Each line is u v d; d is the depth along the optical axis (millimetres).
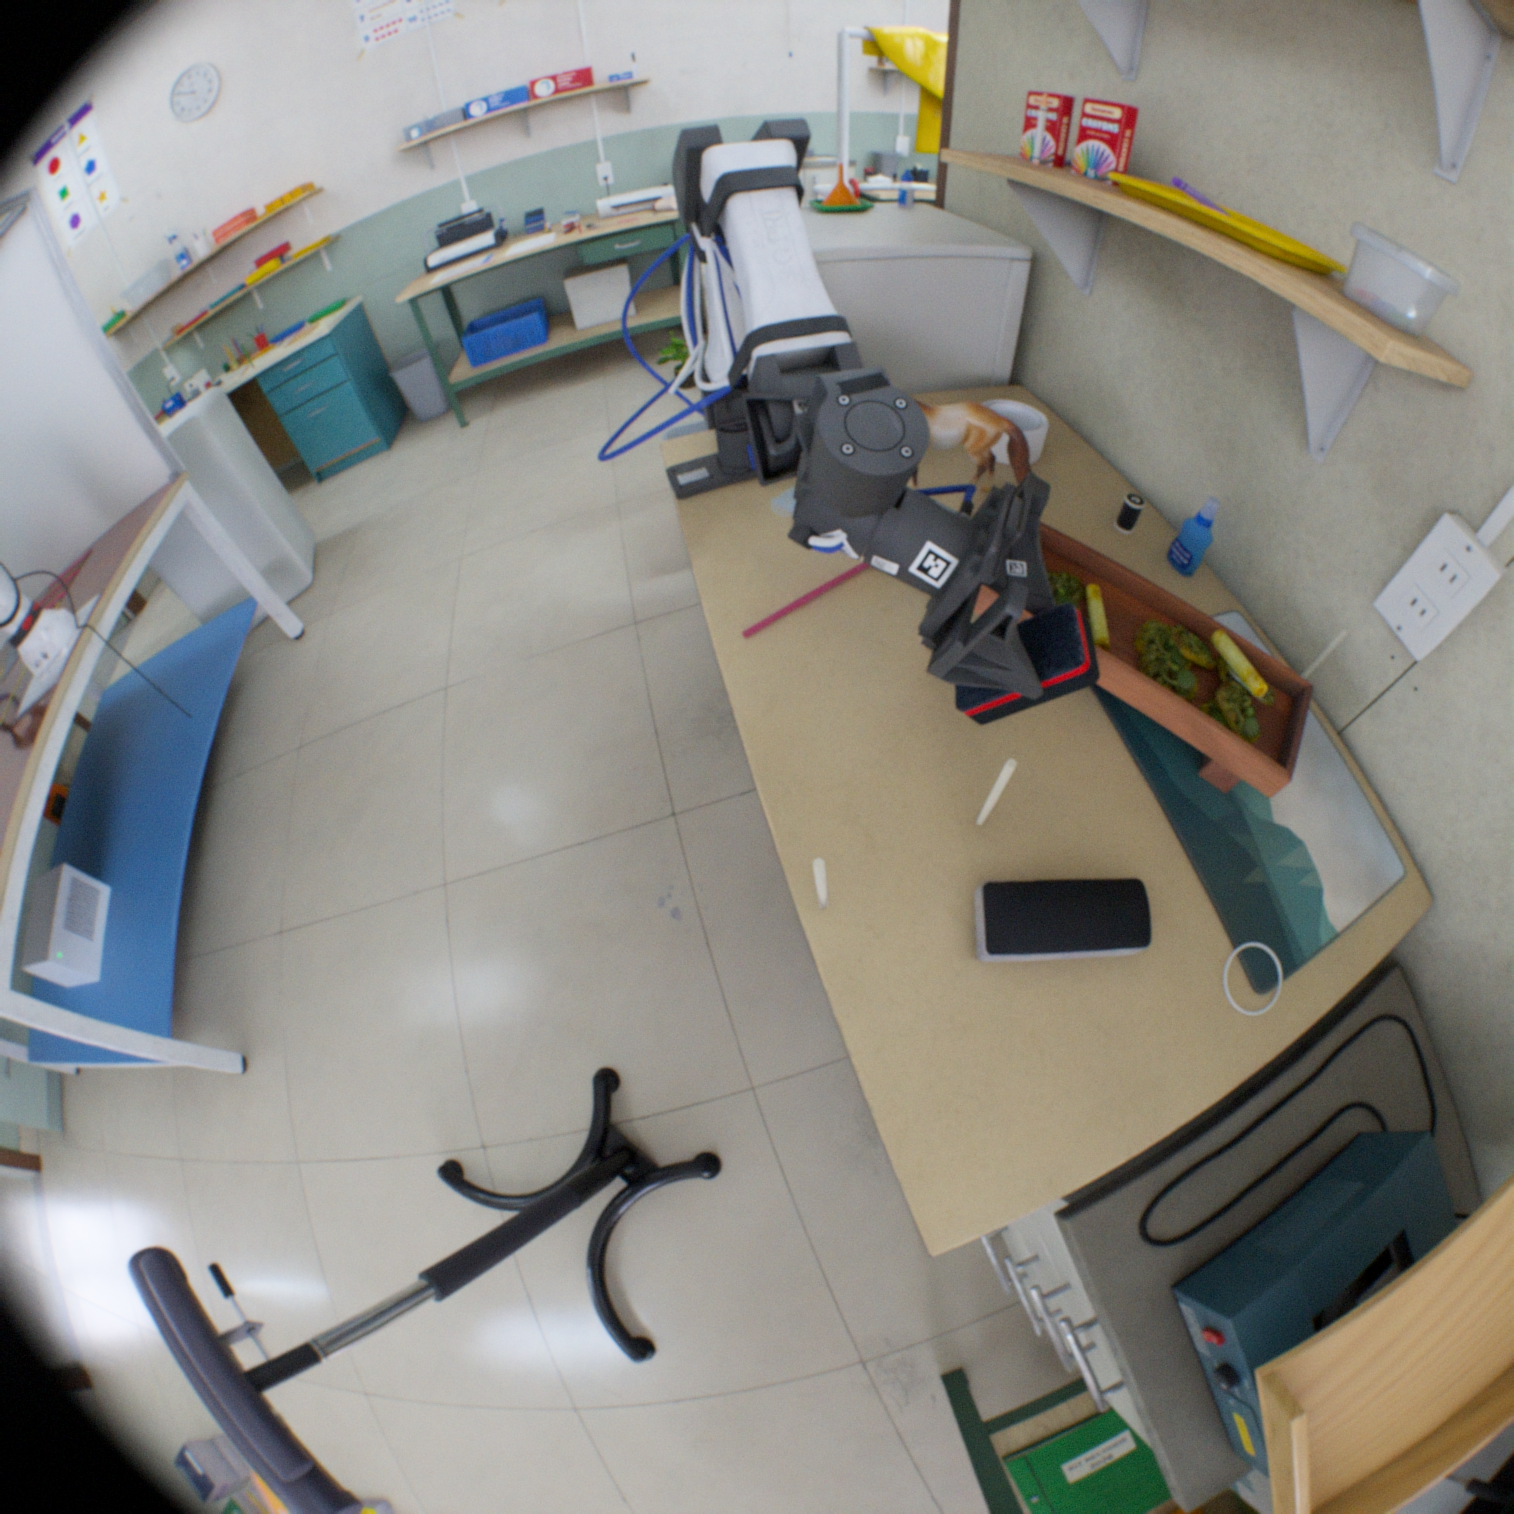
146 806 928
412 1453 393
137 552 756
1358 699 479
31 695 476
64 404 474
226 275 1251
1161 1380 260
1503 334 199
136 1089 683
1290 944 393
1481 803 347
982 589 508
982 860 442
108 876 800
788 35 1524
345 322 1695
